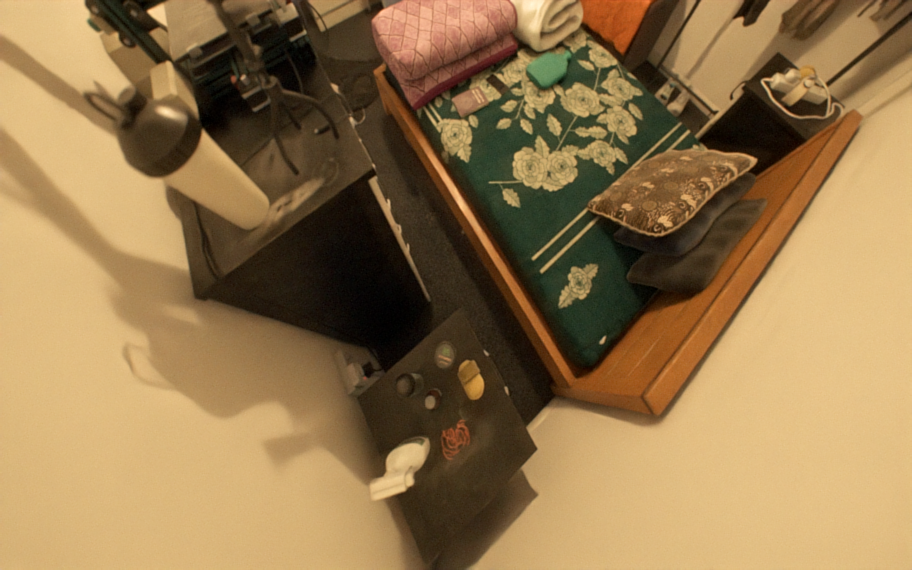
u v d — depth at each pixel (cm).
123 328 30.8
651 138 129.8
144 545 23.6
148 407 29.6
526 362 134.0
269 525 37.2
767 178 110.3
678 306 83.8
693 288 79.0
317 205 46.9
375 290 87.7
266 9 49.6
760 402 41.5
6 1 33.0
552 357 106.2
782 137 109.0
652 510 42.2
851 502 24.4
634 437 60.7
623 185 109.2
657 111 135.6
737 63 160.5
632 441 60.2
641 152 127.0
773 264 68.6
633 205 97.0
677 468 44.8
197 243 44.8
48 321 24.2
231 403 41.3
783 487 30.2
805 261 58.7
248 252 44.1
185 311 40.8
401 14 128.9
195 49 46.2
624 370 79.3
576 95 138.9
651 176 102.7
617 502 49.4
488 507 89.3
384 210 62.1
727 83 169.7
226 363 44.1
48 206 28.4
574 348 102.0
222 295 46.1
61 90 35.9
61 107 34.8
